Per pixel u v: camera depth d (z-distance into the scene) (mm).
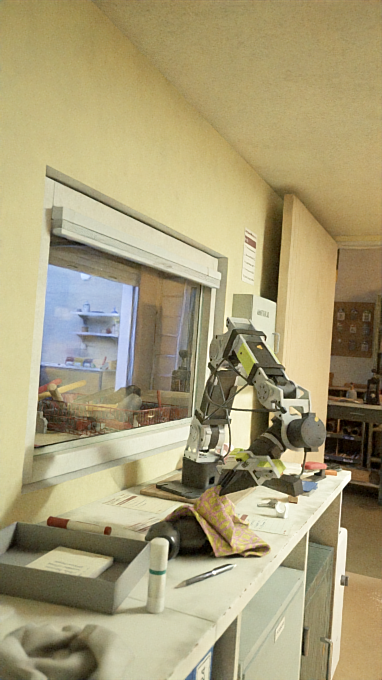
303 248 2470
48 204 1141
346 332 6783
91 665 582
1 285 982
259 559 991
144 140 1402
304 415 1061
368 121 1662
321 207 2644
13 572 782
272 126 1749
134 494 1364
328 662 1657
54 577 769
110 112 1259
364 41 1249
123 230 1407
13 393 1026
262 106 1613
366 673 2150
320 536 1853
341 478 1719
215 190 1837
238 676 935
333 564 1832
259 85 1488
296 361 2472
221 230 1905
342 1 1115
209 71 1432
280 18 1186
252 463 1040
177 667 639
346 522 4135
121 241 1347
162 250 1540
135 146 1365
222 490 1035
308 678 1539
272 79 1451
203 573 887
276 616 1134
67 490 1193
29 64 1014
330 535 1840
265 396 1127
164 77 1478
